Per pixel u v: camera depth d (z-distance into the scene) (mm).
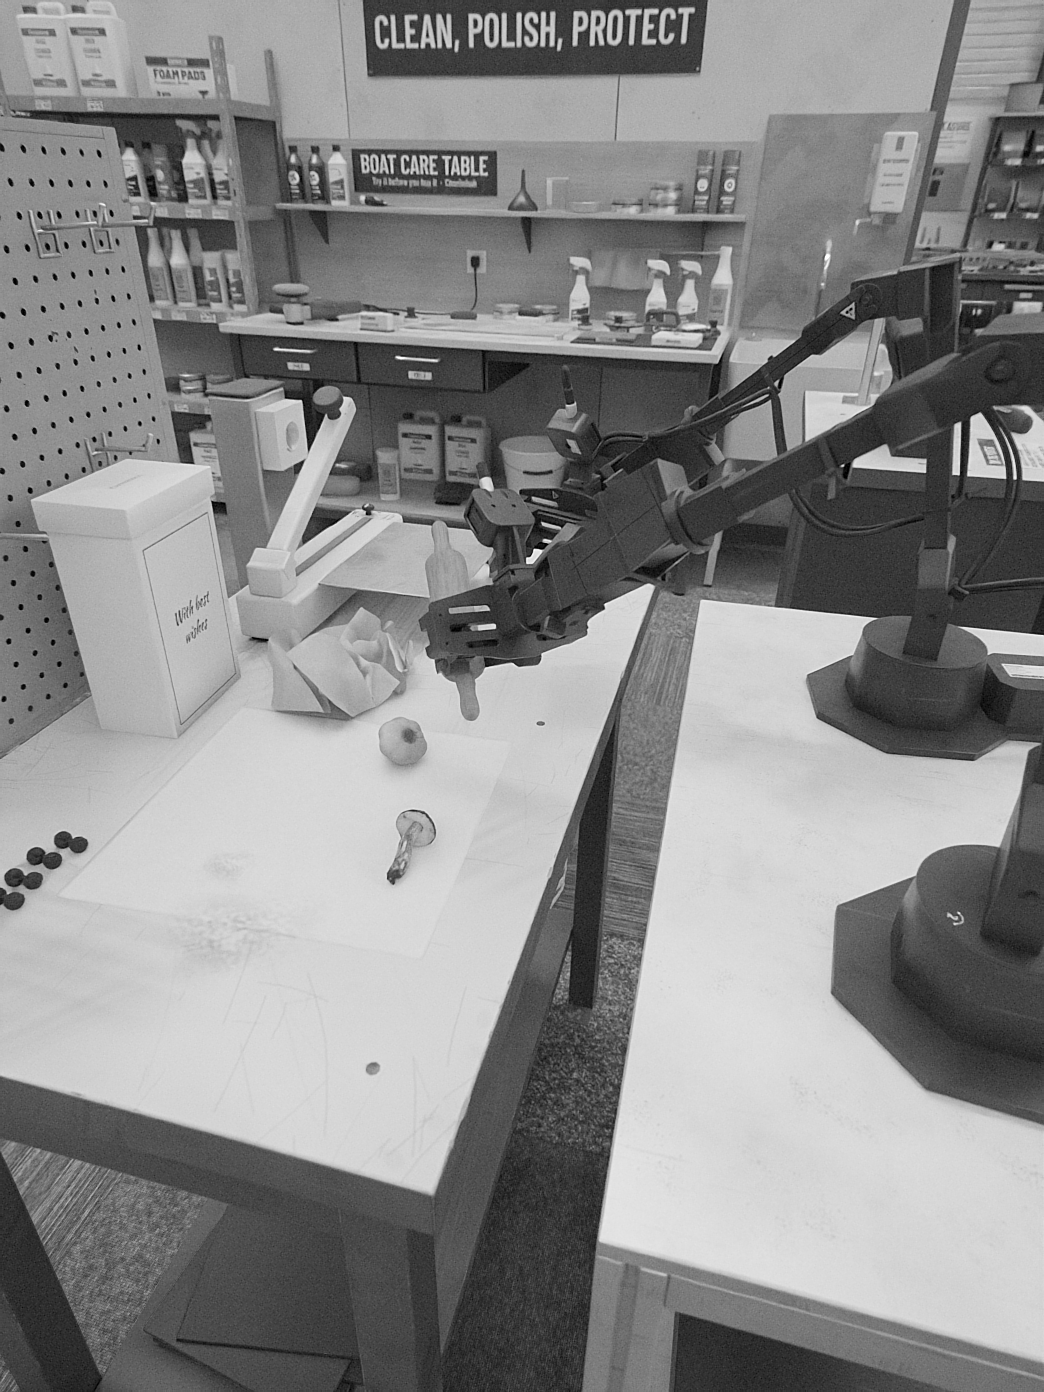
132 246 932
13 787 813
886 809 816
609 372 3801
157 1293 1096
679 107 3285
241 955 641
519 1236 1352
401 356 3280
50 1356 929
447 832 765
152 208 858
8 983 617
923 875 616
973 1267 473
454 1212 1182
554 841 757
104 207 795
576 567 635
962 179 7878
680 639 3137
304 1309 1054
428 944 652
